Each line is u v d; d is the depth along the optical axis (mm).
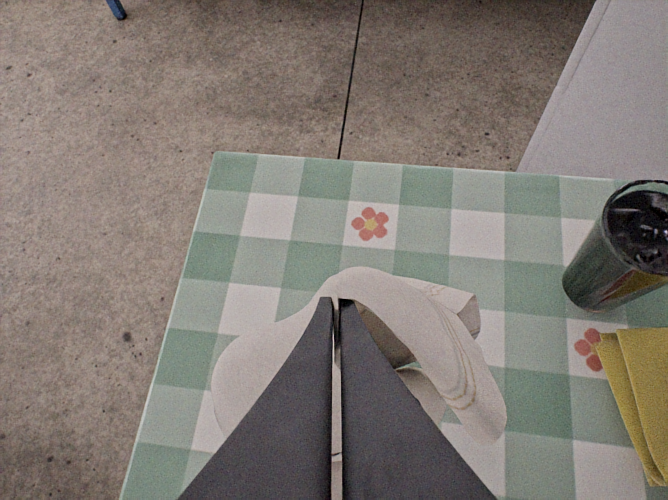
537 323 536
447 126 1552
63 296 1416
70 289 1423
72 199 1547
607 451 482
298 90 1655
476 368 175
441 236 586
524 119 1541
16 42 1843
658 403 476
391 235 591
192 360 548
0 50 1832
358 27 1752
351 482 71
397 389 94
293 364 104
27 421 1282
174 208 1506
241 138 1593
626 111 997
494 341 532
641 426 473
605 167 1130
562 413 499
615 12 897
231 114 1635
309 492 68
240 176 641
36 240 1497
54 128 1666
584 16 1690
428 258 576
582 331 530
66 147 1630
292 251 592
